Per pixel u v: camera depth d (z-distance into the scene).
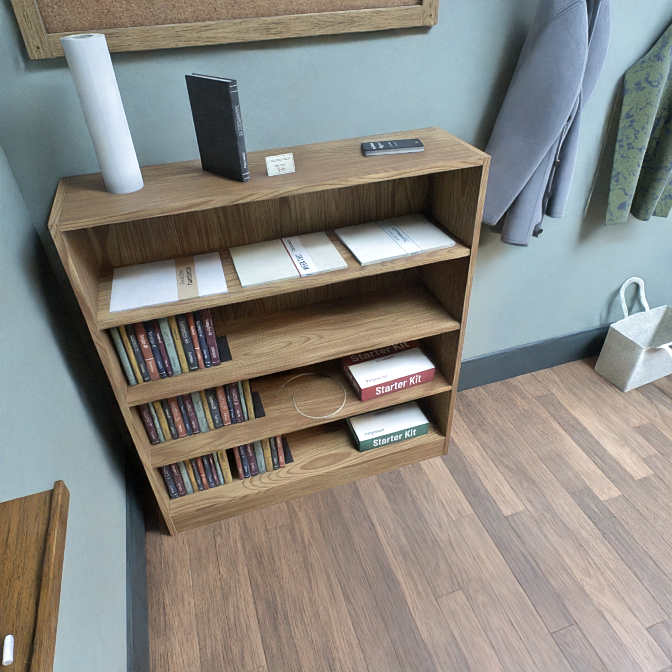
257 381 1.768
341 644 1.426
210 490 1.722
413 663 1.382
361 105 1.401
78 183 1.217
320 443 1.866
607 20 1.353
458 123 1.518
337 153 1.323
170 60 1.204
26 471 0.926
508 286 1.958
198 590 1.558
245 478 1.756
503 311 2.026
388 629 1.452
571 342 2.241
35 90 1.156
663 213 1.856
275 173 1.214
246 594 1.544
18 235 1.173
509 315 2.050
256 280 1.312
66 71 1.154
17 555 0.669
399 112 1.444
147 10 1.127
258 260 1.394
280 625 1.471
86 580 1.109
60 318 1.360
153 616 1.502
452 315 1.604
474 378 2.175
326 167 1.245
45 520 0.708
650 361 2.128
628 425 2.014
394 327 1.565
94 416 1.481
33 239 1.280
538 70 1.338
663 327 2.266
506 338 2.122
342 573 1.585
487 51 1.424
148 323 1.308
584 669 1.358
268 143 1.381
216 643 1.439
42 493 0.743
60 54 1.114
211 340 1.396
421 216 1.570
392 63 1.364
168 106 1.257
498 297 1.974
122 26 1.130
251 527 1.720
